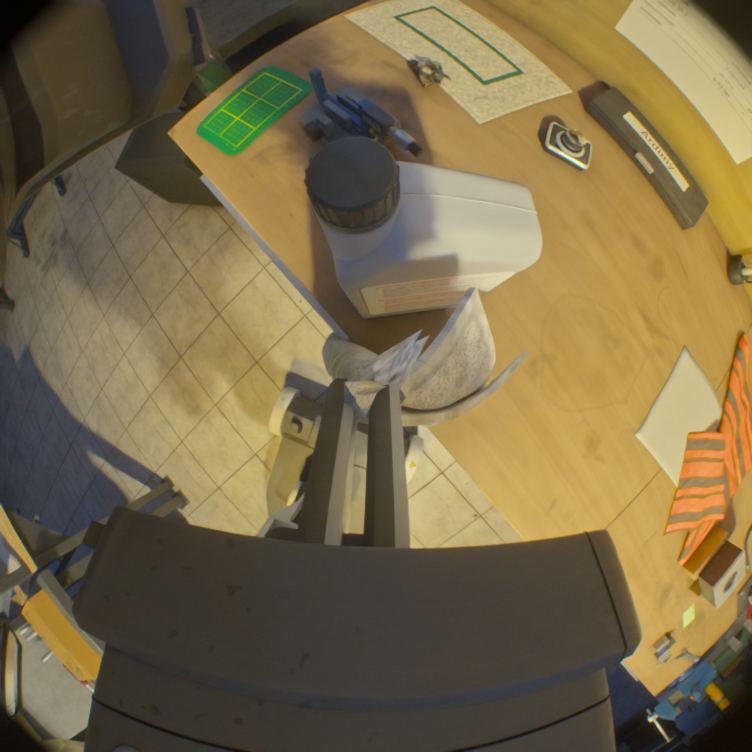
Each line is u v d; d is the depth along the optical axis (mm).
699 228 322
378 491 63
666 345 346
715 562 306
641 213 333
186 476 1379
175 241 1298
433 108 345
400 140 275
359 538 62
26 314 1418
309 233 371
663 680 387
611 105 291
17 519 564
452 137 348
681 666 380
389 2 321
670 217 327
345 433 78
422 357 121
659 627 377
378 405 89
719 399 341
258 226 374
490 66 326
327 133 329
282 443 1152
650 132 288
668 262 335
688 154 274
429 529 1315
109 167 1296
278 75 350
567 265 351
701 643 371
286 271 444
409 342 101
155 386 1357
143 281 1324
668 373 348
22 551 504
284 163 365
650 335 347
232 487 1363
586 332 356
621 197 334
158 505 1410
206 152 370
